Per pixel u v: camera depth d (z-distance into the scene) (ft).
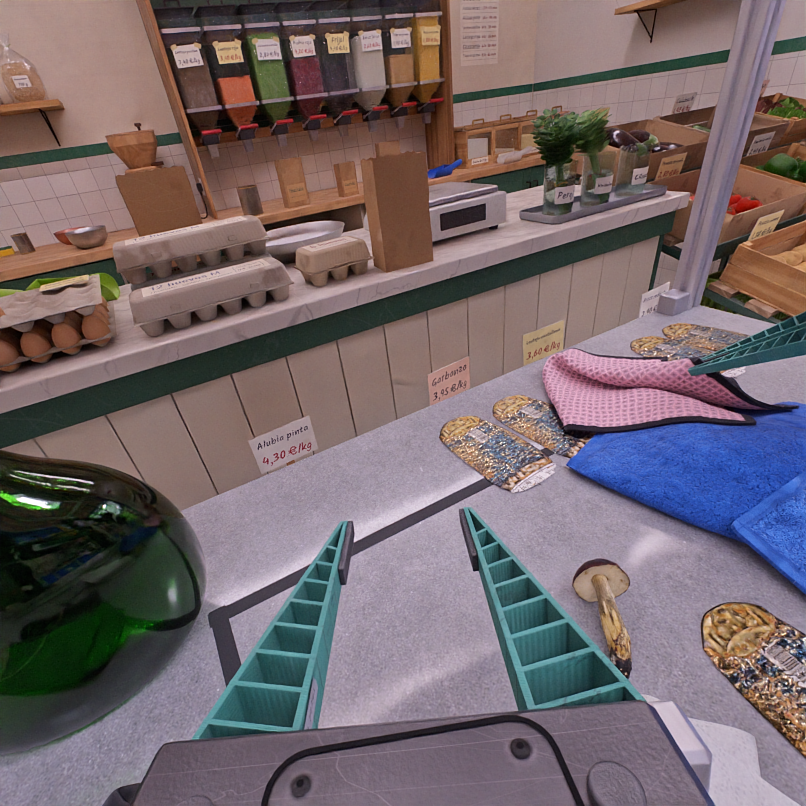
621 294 4.623
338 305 3.021
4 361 2.421
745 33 1.597
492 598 0.396
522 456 1.394
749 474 1.082
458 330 3.813
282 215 7.400
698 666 0.853
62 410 2.586
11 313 2.550
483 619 0.981
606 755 0.183
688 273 2.080
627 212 3.917
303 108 7.702
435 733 0.201
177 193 3.449
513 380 1.795
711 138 1.792
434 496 1.311
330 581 0.452
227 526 1.310
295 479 1.449
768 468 1.073
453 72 9.414
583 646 0.340
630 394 1.456
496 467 1.370
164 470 3.125
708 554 1.047
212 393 3.034
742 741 0.724
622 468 1.231
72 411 2.613
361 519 1.270
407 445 1.527
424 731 0.202
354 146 9.139
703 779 0.246
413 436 1.565
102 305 2.962
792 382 1.561
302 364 3.261
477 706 0.841
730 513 1.054
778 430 1.155
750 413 1.386
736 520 1.026
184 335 2.669
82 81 6.864
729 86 1.683
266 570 1.161
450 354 3.894
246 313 2.865
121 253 2.747
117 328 2.929
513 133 9.438
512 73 10.027
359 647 0.962
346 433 3.745
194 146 7.026
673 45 7.684
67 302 2.552
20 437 2.546
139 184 3.300
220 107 7.033
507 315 4.001
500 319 3.980
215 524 1.323
